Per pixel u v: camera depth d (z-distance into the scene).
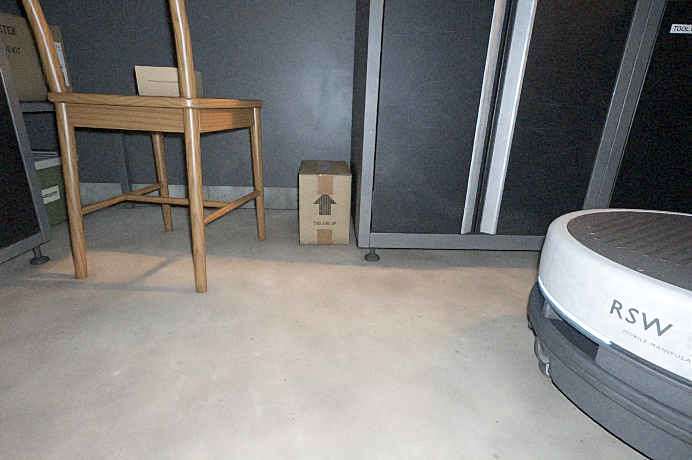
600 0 0.895
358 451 0.519
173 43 1.412
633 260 0.527
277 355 0.706
